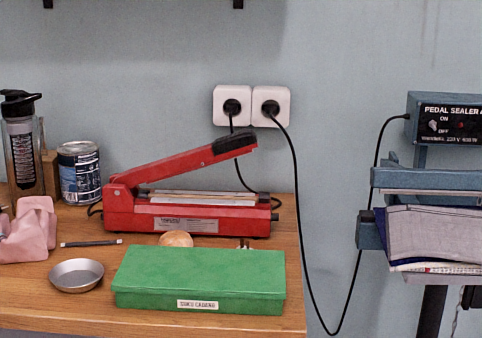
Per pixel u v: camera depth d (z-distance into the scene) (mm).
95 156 1162
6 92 1040
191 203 1047
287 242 1050
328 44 1150
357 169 1241
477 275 779
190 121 1221
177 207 1050
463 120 1048
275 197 1241
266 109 1147
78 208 1167
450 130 1056
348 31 1139
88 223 1104
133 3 1138
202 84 1191
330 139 1220
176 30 1154
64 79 1200
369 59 1157
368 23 1131
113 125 1231
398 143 1216
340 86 1179
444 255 770
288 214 1162
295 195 1164
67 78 1199
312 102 1194
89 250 1004
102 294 875
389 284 1339
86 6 1144
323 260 1324
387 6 1117
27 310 825
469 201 1111
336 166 1241
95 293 877
